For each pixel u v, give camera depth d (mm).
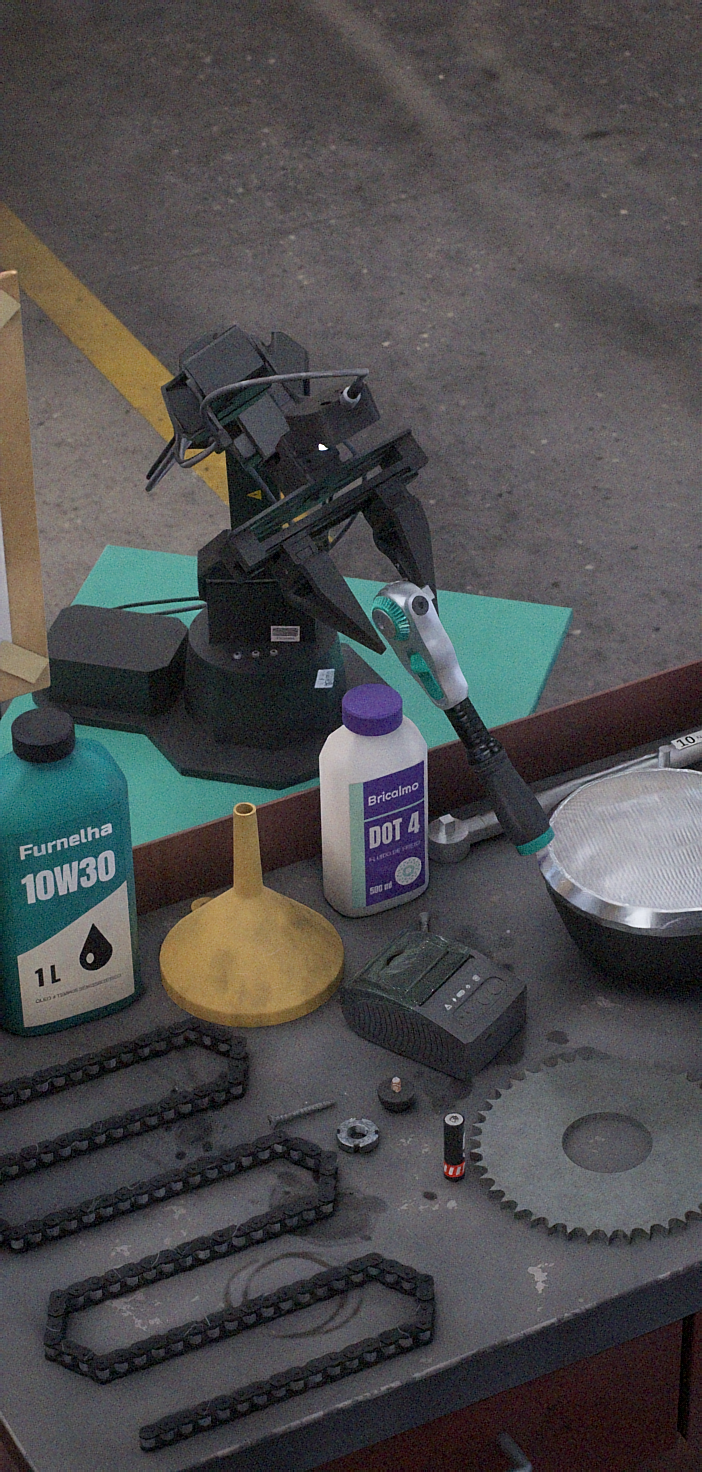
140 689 3032
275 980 2511
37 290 5131
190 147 5486
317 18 5856
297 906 2553
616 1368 2351
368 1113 2438
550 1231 2337
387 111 5572
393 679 3098
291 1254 2328
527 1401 2325
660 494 4658
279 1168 2395
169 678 3036
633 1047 2486
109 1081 2469
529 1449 2352
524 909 2611
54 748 2390
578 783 2695
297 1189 2379
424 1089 2456
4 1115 2443
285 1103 2448
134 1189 2359
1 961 2470
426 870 2616
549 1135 2405
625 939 2464
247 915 2515
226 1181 2386
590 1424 2369
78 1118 2439
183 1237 2344
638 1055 2479
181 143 5498
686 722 2780
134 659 3035
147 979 2557
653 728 2766
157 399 4877
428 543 2382
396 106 5585
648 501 4645
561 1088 2443
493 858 2660
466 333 5005
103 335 5022
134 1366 2244
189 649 3010
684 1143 2396
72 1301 2288
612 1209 2346
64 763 2408
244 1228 2327
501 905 2616
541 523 4608
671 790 2532
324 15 5864
